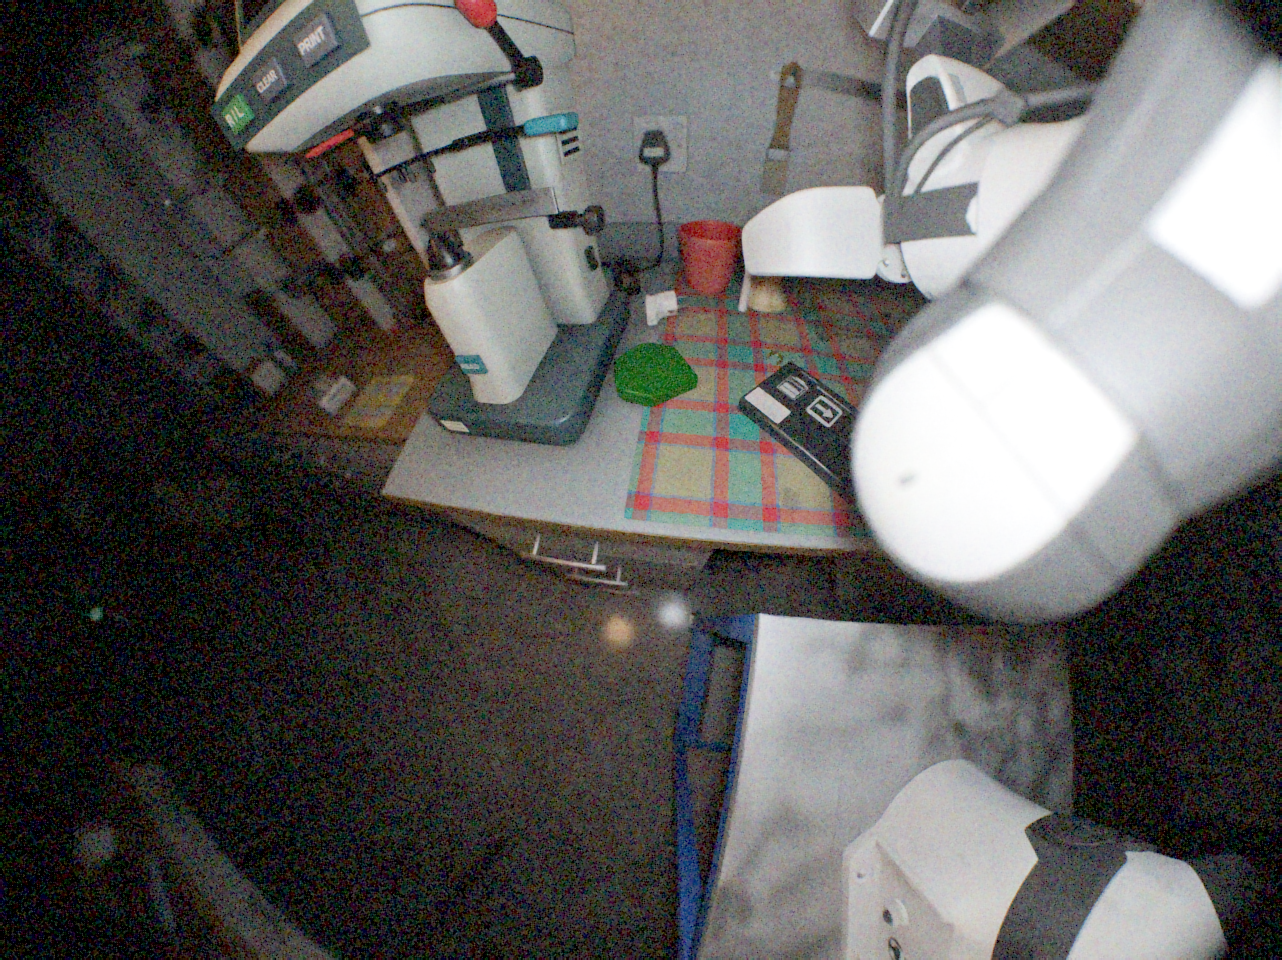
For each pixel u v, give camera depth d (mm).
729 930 103
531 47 105
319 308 587
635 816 701
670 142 335
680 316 434
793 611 1019
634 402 346
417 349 561
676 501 292
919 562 72
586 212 212
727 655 691
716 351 394
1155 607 713
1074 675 731
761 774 162
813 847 132
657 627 1009
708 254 394
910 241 112
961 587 60
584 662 951
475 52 80
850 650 200
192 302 362
